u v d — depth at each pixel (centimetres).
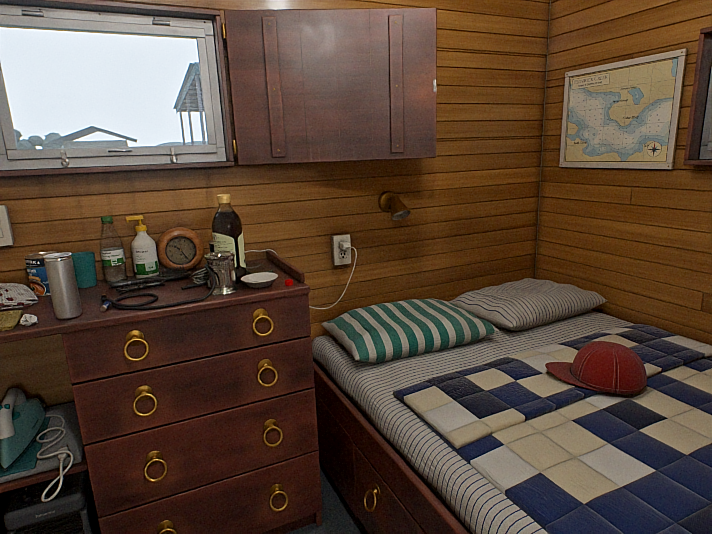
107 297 132.5
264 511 146.9
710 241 161.4
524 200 223.6
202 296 130.2
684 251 169.6
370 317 170.9
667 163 169.4
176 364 126.1
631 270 189.1
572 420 118.6
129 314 117.6
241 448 139.2
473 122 202.3
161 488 131.2
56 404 153.9
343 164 180.8
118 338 118.5
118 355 119.3
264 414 140.1
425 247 204.8
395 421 127.4
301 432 146.8
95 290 140.0
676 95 163.5
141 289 139.3
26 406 134.8
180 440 130.7
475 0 190.9
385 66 153.2
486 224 216.7
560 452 106.4
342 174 181.5
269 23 146.1
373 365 157.6
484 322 168.1
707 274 163.7
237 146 154.8
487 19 195.0
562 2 201.2
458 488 102.3
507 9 198.2
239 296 129.0
